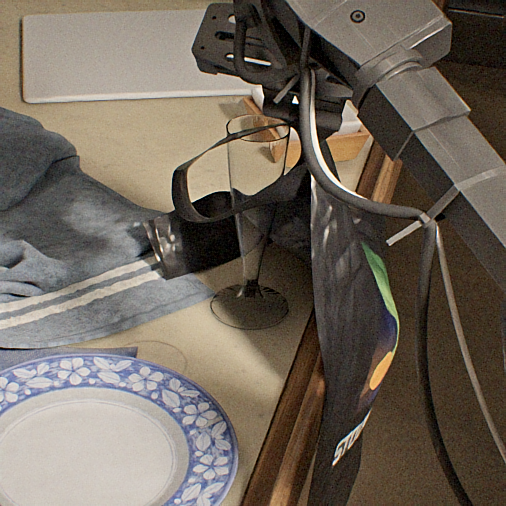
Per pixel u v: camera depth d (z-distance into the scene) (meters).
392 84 0.620
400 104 0.613
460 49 3.467
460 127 0.623
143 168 1.221
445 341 2.270
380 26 0.631
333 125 0.795
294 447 0.807
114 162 1.230
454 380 2.165
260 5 0.674
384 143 0.625
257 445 0.860
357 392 0.943
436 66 3.457
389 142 0.621
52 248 1.069
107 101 1.359
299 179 0.878
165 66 1.431
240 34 0.708
